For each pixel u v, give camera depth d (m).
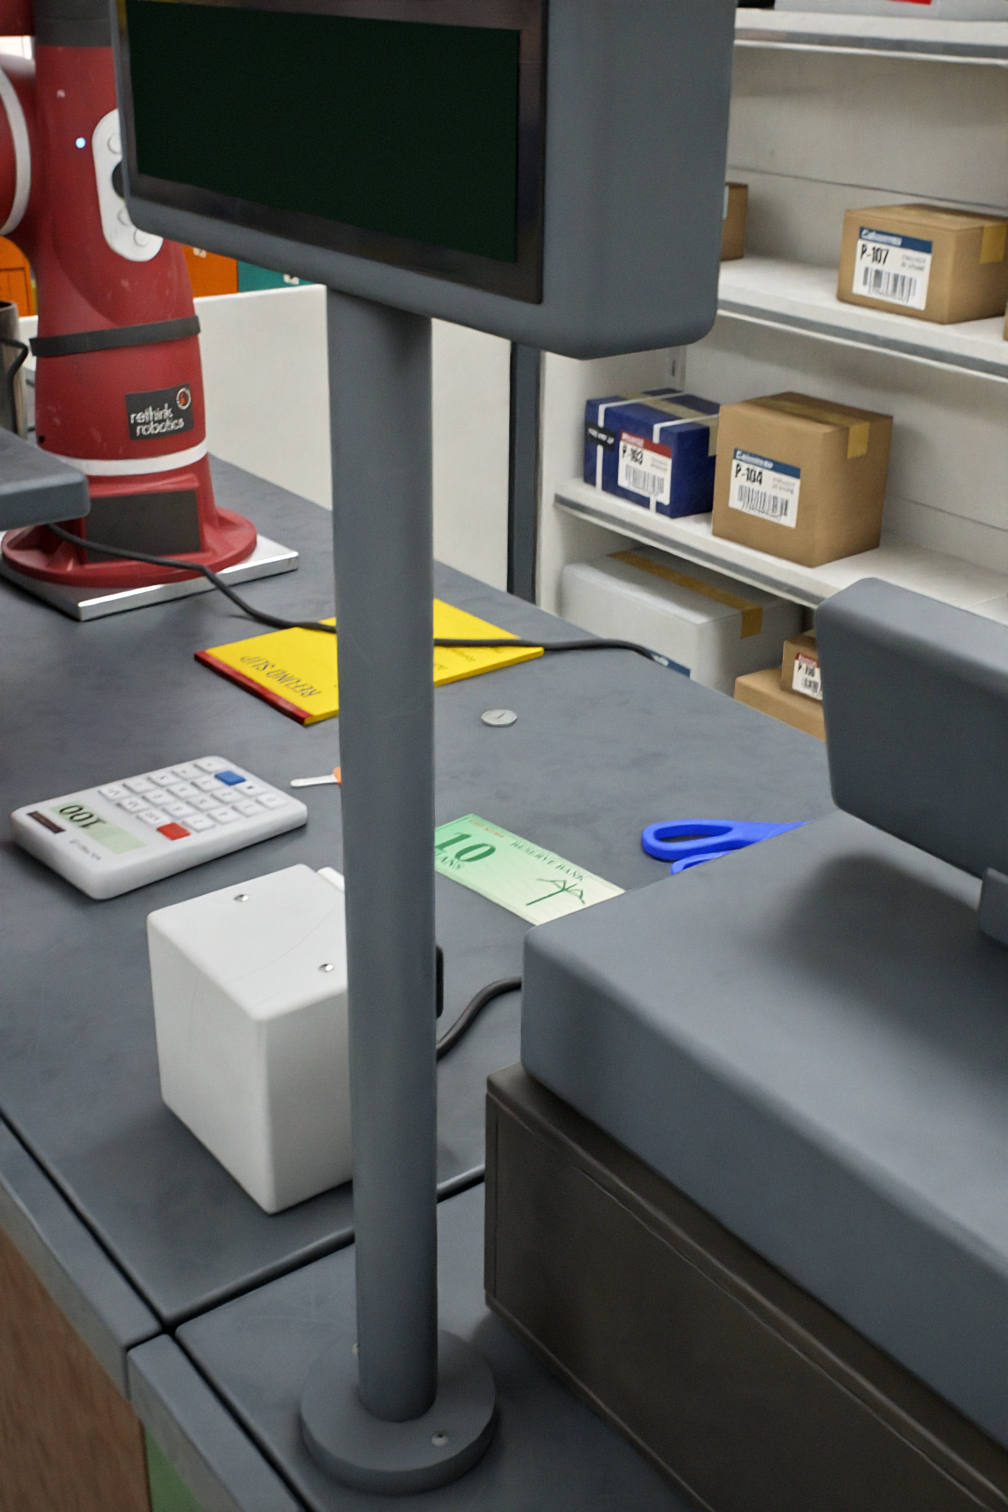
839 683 0.607
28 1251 0.728
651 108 0.351
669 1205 0.560
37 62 1.279
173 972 0.736
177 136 0.473
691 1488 0.580
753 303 2.440
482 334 2.730
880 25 2.150
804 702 2.580
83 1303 0.680
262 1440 0.614
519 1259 0.637
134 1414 0.675
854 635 0.589
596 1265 0.594
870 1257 0.492
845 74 2.534
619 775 1.106
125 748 1.131
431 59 0.374
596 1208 0.585
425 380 0.459
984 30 2.033
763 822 1.050
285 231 0.441
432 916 0.531
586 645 1.299
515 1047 0.832
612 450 2.807
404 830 0.509
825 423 2.487
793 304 2.380
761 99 2.676
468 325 0.393
